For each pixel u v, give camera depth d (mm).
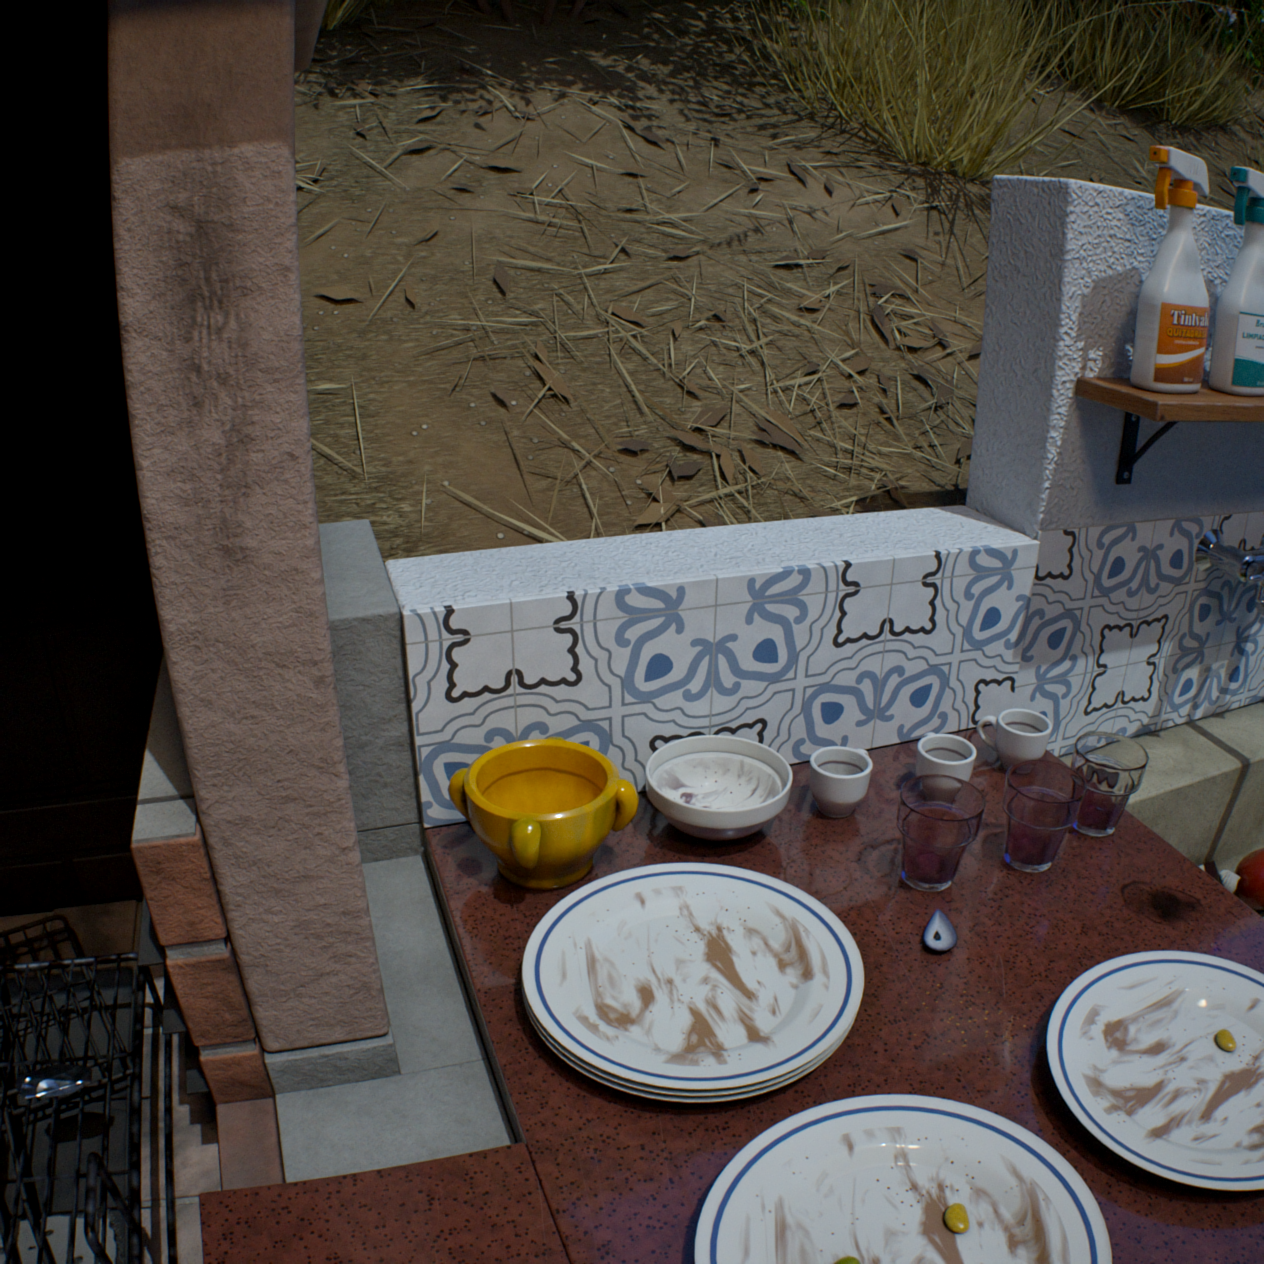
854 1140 613
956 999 758
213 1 428
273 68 454
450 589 943
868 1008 754
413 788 975
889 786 1056
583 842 860
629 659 981
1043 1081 668
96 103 771
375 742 942
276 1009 681
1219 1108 610
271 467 539
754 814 915
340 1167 647
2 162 761
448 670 925
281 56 453
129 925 1049
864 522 1145
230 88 451
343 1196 582
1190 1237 519
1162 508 1160
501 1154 624
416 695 924
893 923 849
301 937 664
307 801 626
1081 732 1257
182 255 479
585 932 799
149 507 525
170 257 477
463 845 958
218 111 454
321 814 632
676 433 1351
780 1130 618
